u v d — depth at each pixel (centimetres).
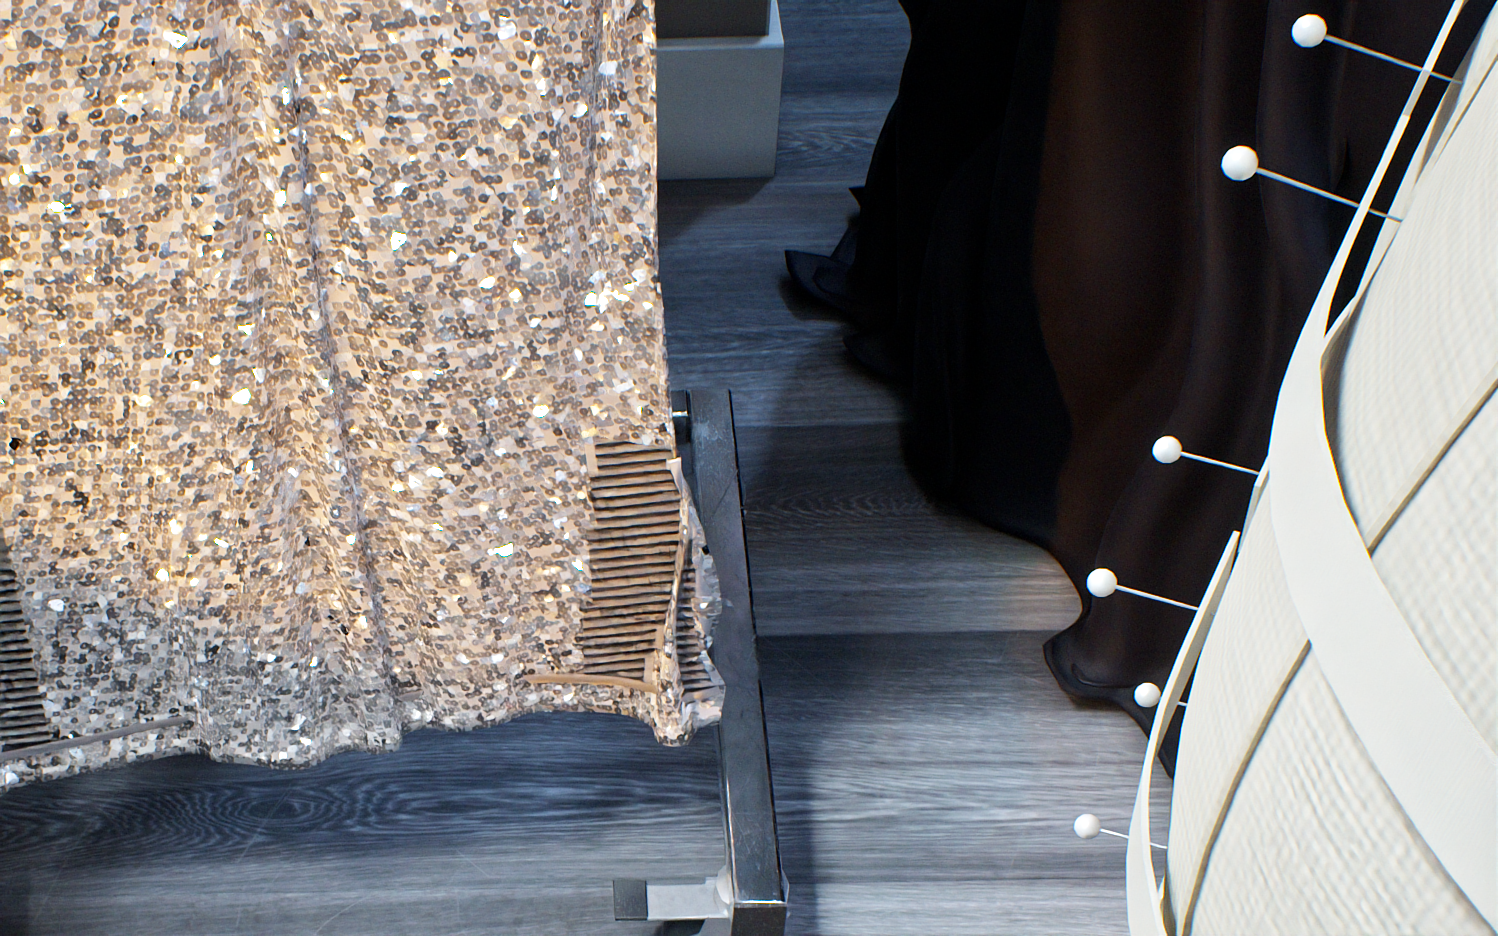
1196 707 33.9
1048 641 165.1
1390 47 123.9
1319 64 127.8
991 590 171.4
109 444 123.7
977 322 165.7
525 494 129.7
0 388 120.5
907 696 164.9
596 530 132.8
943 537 175.1
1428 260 28.5
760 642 168.8
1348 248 30.8
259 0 105.0
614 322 122.0
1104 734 162.1
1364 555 27.1
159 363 119.6
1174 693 37.4
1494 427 25.8
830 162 205.6
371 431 125.1
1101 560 159.7
